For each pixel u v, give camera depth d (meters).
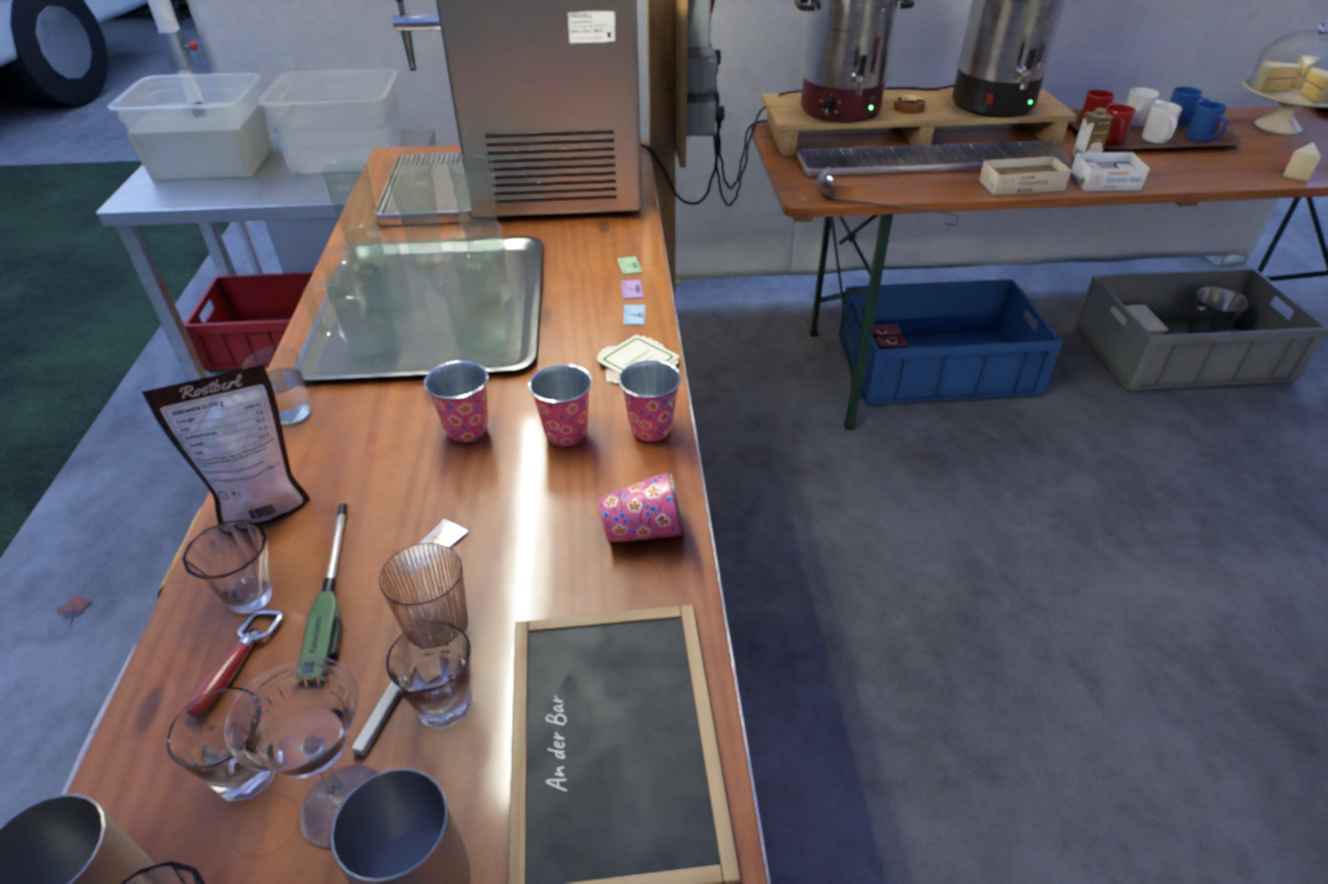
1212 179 2.257
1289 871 1.647
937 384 2.731
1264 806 1.745
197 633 0.929
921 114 2.382
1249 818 1.726
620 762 0.806
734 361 2.957
